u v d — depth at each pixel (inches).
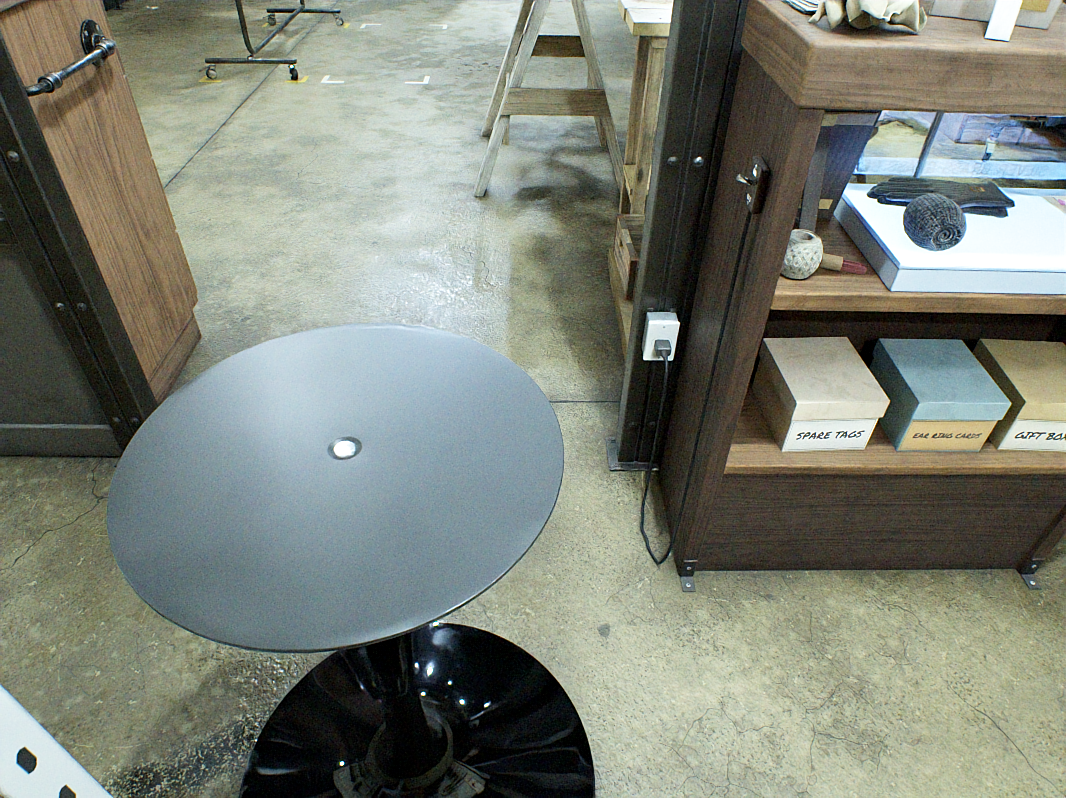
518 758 40.12
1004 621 49.30
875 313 48.25
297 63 147.91
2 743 13.17
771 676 45.98
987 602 50.49
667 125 41.54
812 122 30.17
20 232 45.48
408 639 29.66
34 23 46.43
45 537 53.22
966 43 28.35
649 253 47.14
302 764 39.80
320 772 39.17
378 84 137.76
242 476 21.60
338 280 82.11
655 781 40.88
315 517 20.44
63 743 41.63
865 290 36.20
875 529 49.33
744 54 37.13
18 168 42.65
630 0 76.86
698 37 38.37
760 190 33.79
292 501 20.88
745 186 36.98
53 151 48.81
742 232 36.09
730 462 44.41
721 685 45.46
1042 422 43.93
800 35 29.16
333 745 40.22
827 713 44.12
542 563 52.50
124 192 57.98
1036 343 47.52
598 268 85.32
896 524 49.00
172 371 66.97
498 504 20.97
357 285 81.36
